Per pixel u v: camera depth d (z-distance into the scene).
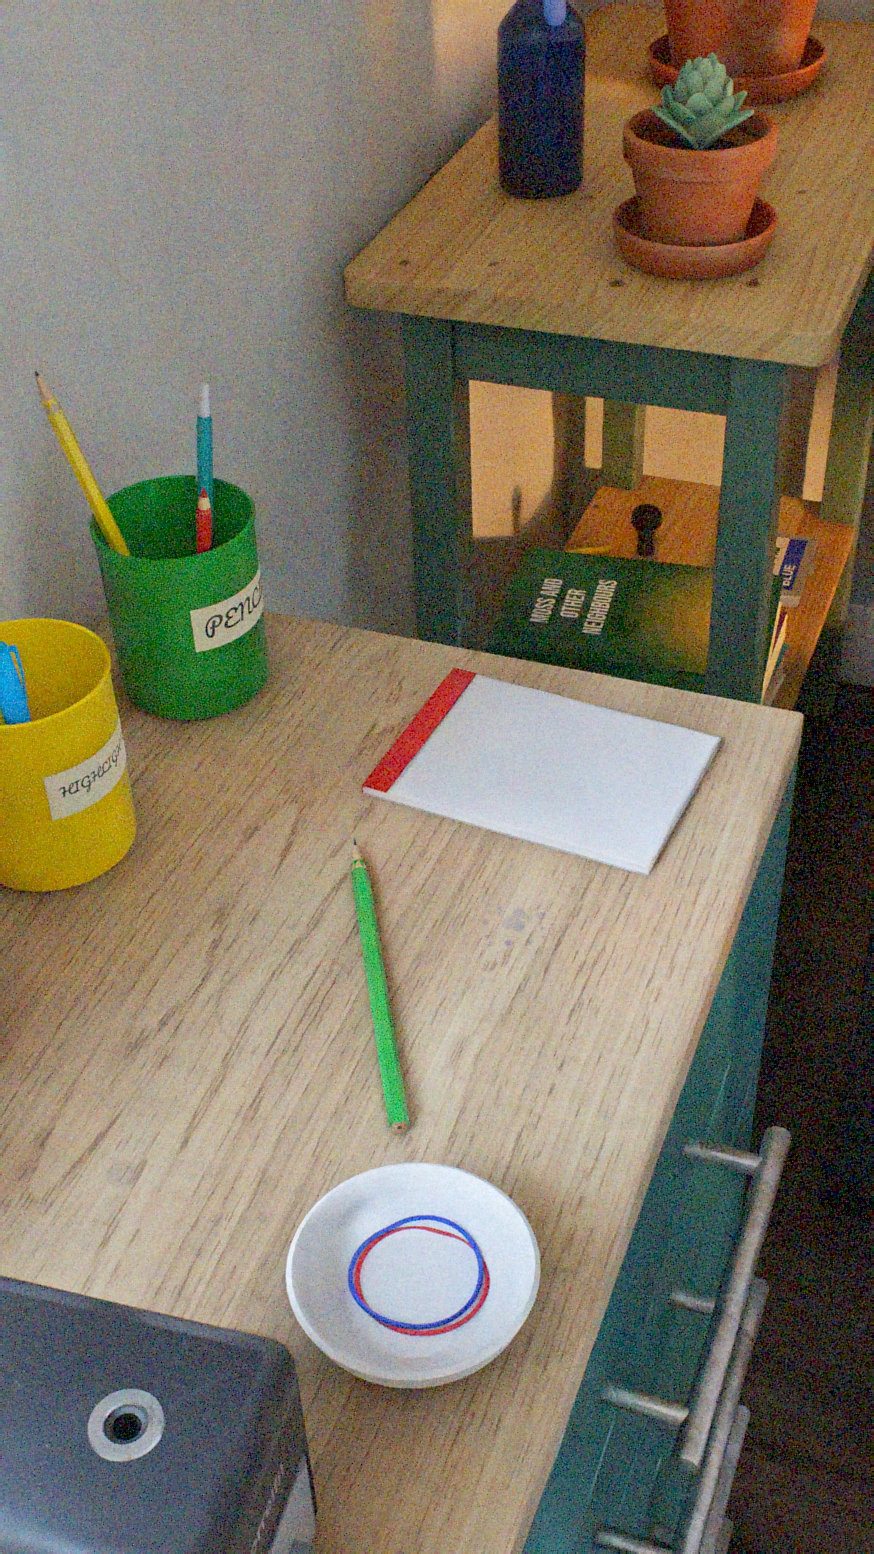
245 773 0.873
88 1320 0.515
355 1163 0.685
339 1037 0.736
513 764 0.862
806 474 1.810
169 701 0.898
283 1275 0.647
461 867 0.814
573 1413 0.631
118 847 0.818
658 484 1.791
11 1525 0.468
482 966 0.765
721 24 1.315
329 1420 0.602
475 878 0.808
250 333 1.114
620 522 1.738
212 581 0.857
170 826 0.844
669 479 1.798
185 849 0.831
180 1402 0.493
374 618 1.435
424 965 0.766
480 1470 0.586
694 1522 0.763
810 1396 1.277
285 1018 0.746
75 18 0.862
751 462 1.146
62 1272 0.652
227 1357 0.504
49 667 0.821
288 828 0.840
